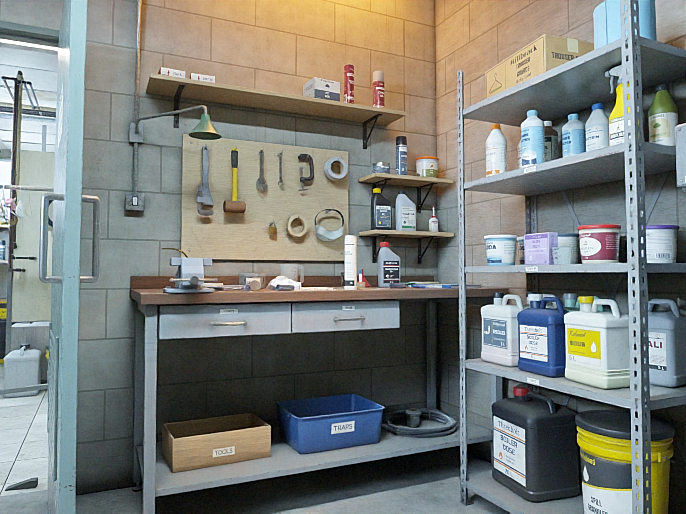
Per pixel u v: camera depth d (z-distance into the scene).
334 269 2.846
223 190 2.587
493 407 2.215
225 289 2.039
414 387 3.030
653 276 1.908
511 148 2.588
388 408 2.952
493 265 2.166
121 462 2.358
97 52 2.387
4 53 4.243
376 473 2.545
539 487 1.981
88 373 2.317
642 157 1.535
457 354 2.944
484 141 2.772
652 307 1.788
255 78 2.702
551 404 2.039
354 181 2.921
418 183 2.972
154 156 2.475
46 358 4.512
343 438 2.303
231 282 2.585
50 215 4.576
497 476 2.177
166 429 2.151
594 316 1.705
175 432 2.246
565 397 2.253
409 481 2.445
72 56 1.545
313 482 2.434
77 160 1.542
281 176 2.678
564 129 2.082
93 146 2.364
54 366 1.700
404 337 3.016
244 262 2.638
